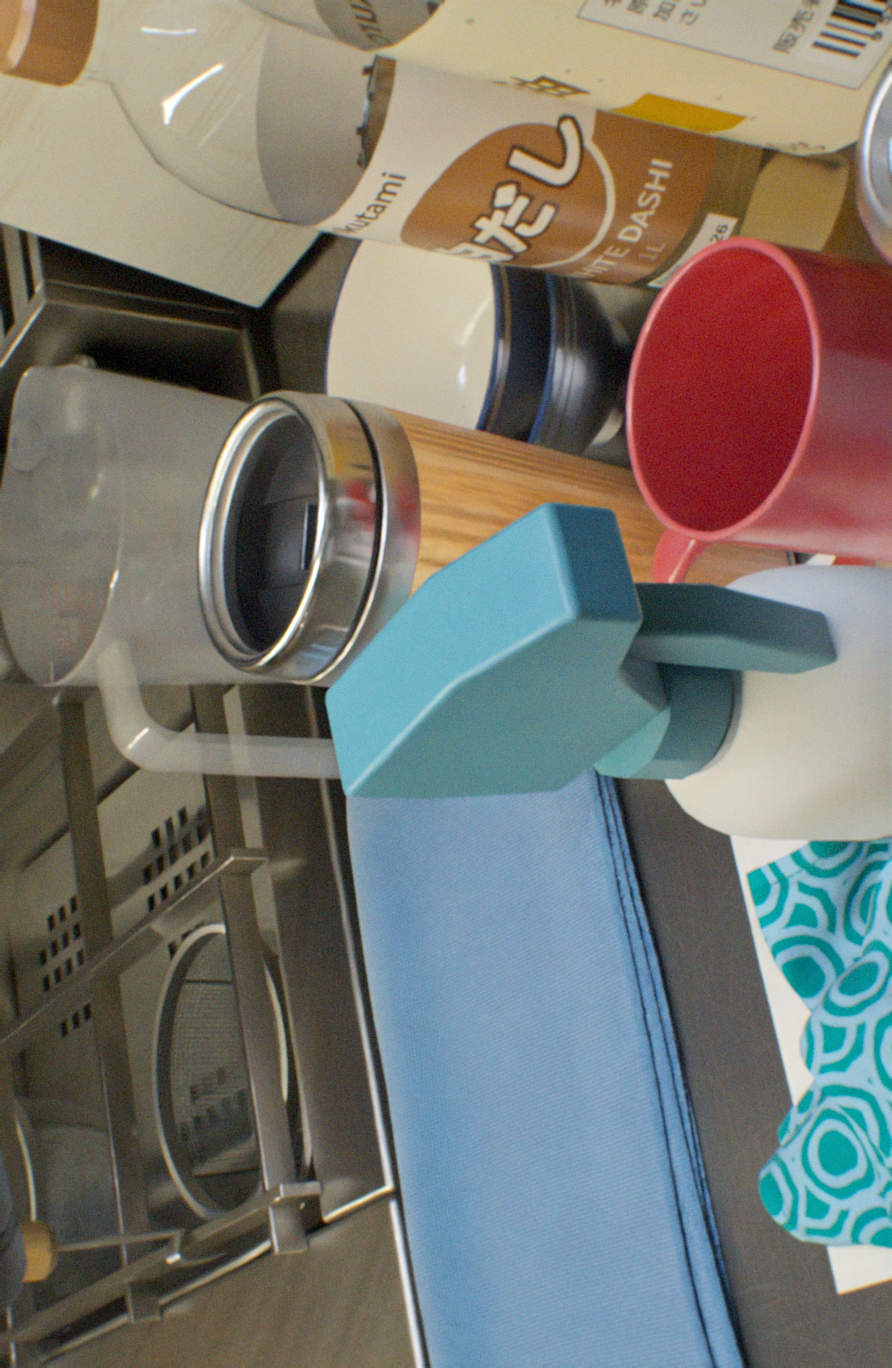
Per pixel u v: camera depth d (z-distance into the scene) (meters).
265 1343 0.993
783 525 0.595
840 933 0.667
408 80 0.615
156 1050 1.119
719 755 0.460
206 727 1.045
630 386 0.637
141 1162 1.105
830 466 0.582
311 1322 0.960
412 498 0.634
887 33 0.565
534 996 0.823
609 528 0.406
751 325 0.647
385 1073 0.888
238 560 0.688
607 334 0.776
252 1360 1.002
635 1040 0.767
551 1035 0.813
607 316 0.786
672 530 0.638
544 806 0.822
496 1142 0.839
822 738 0.455
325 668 0.649
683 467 0.642
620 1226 0.772
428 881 0.884
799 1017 0.709
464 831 0.867
